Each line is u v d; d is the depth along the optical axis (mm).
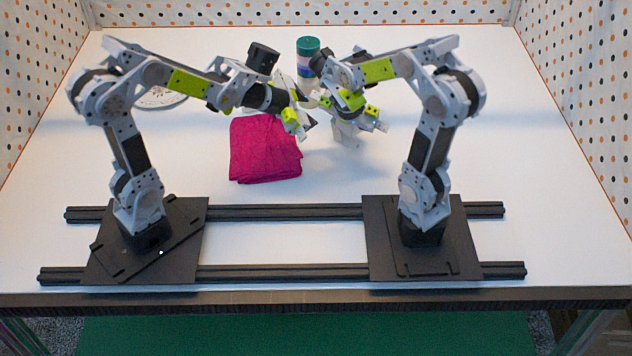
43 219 1164
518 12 1705
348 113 1111
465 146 1329
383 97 1475
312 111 1432
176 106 1450
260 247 1107
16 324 1206
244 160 1252
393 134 1363
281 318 1658
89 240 1122
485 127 1381
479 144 1334
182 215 1111
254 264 1041
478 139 1347
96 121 804
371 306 1031
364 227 1103
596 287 1038
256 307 1028
